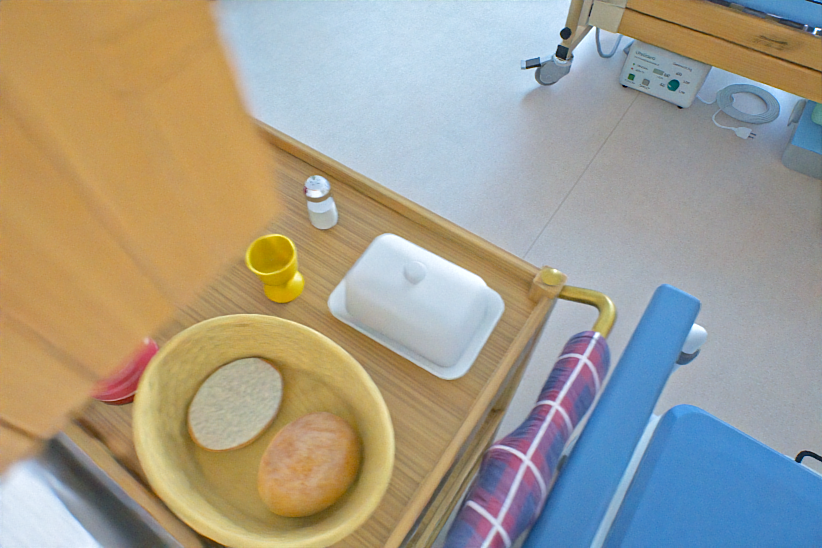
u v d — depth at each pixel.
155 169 0.078
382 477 0.397
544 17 2.195
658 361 0.557
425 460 0.469
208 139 0.084
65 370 0.083
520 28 2.157
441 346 0.481
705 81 1.955
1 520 0.303
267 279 0.514
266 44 2.133
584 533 0.470
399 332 0.507
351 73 2.022
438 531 1.021
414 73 2.014
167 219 0.085
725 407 1.293
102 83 0.065
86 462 0.586
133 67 0.068
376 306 0.495
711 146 1.774
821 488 0.672
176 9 0.069
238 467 0.464
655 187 1.681
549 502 0.487
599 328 0.473
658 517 0.657
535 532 0.473
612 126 1.835
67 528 0.367
